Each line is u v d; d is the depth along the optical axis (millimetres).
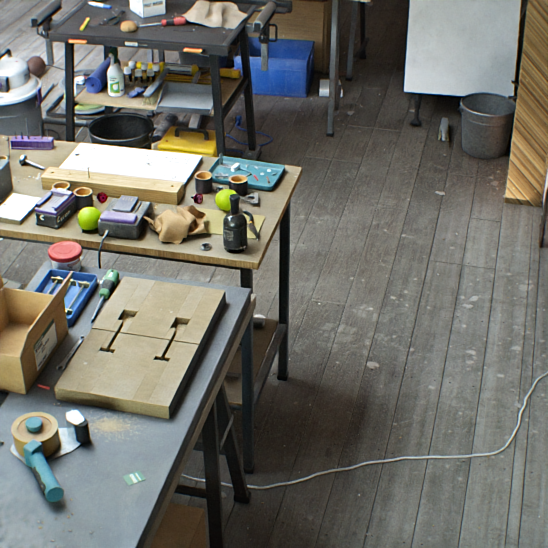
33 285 2946
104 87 4948
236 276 4441
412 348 4042
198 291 2857
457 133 5561
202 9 4720
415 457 3540
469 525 3291
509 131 5282
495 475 3475
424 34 5447
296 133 5541
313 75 6127
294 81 5860
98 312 2842
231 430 3137
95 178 3311
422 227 4771
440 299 4309
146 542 2227
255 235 3093
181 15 4646
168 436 2443
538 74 4585
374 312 4235
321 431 3658
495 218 4841
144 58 6389
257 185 3329
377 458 3547
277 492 3416
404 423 3691
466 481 3453
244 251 3047
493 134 5230
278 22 6075
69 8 7154
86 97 4856
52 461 2369
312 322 4178
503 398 3799
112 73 4800
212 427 2969
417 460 3538
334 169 5217
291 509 3354
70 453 2391
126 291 2855
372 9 7125
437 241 4674
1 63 5081
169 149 4935
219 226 3152
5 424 2469
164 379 2552
